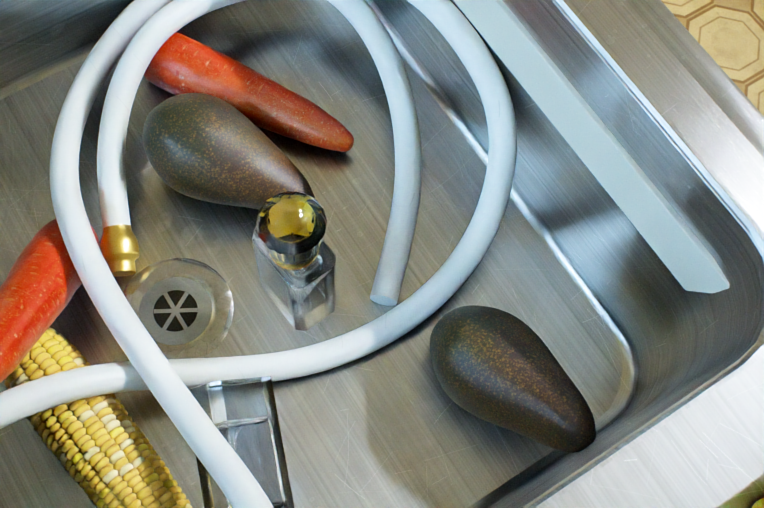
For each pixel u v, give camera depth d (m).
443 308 0.612
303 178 0.611
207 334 0.598
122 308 0.543
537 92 0.561
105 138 0.602
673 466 0.412
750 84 1.557
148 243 0.620
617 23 0.499
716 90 0.485
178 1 0.630
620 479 0.409
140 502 0.520
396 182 0.630
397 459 0.575
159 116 0.586
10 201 0.627
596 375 0.600
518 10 0.539
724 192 0.465
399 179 0.628
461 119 0.662
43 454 0.566
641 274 0.560
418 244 0.628
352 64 0.679
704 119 0.479
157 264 0.614
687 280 0.520
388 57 0.637
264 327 0.602
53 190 0.579
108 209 0.597
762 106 1.542
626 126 0.504
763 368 0.431
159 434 0.574
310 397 0.587
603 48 0.493
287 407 0.584
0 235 0.618
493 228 0.592
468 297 0.616
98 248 0.561
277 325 0.603
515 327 0.546
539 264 0.627
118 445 0.531
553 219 0.620
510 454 0.579
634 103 0.488
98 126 0.651
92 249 0.556
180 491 0.540
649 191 0.508
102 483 0.523
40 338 0.552
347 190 0.641
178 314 0.603
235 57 0.677
